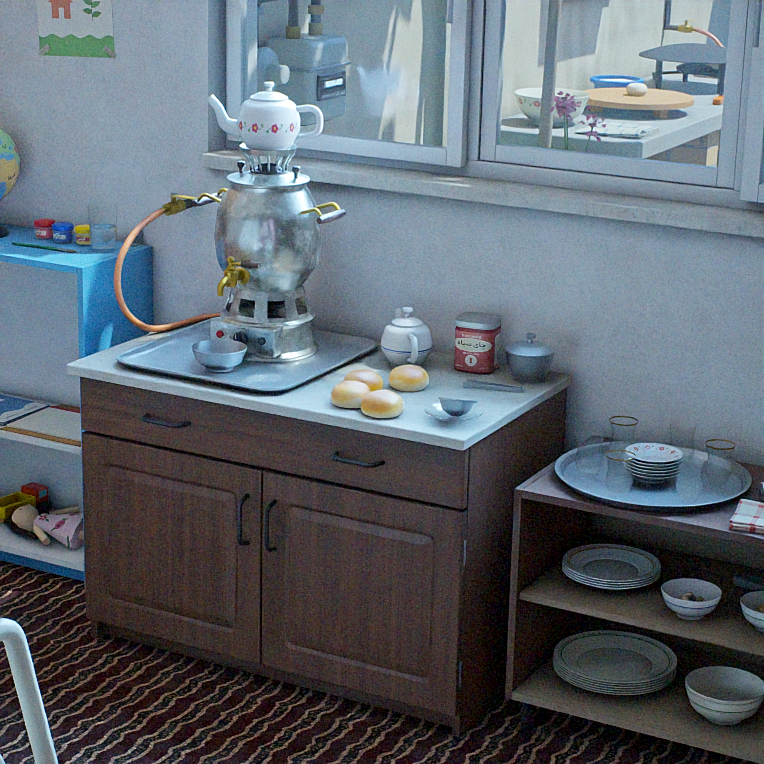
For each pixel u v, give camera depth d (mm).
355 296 4036
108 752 3523
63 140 4313
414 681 3608
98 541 3909
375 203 3956
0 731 3594
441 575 3518
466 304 3910
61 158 4329
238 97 4104
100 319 4130
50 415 4386
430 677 3588
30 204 4406
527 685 3642
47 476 4575
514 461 3637
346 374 3658
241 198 3766
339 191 3991
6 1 4294
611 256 3726
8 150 4240
